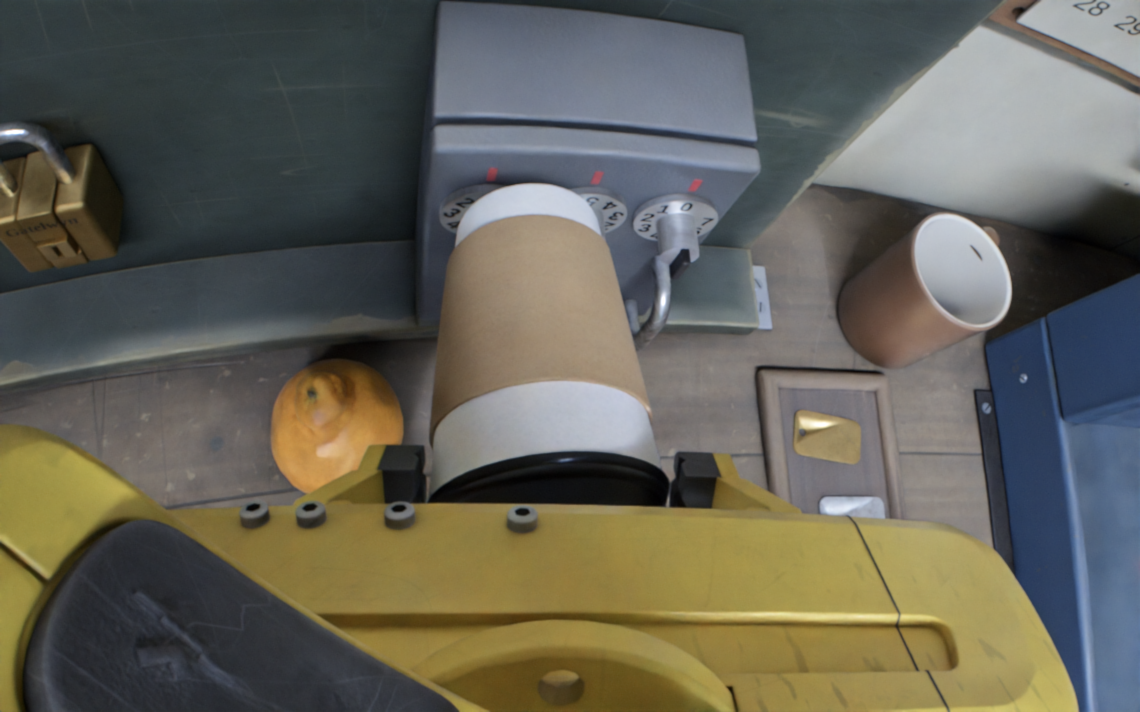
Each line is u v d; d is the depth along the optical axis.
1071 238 0.622
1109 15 0.291
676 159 0.242
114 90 0.182
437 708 0.051
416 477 0.175
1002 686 0.134
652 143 0.237
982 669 0.137
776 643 0.136
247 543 0.125
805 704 0.121
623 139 0.233
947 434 0.552
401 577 0.126
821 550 0.157
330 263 0.354
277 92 0.223
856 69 0.281
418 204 0.315
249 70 0.204
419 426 0.398
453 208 0.239
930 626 0.148
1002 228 0.577
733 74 0.249
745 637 0.135
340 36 0.204
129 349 0.309
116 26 0.153
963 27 0.252
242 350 0.345
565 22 0.220
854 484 0.512
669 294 0.322
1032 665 0.141
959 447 0.557
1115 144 0.455
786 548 0.155
